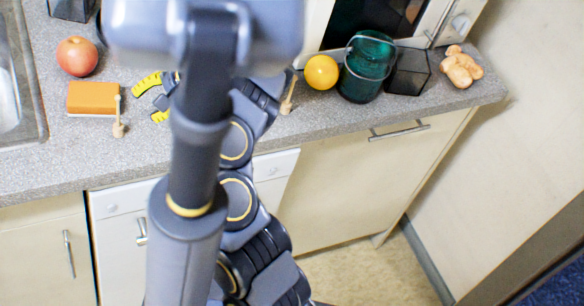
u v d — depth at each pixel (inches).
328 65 48.40
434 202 77.61
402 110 50.81
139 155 43.12
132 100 46.15
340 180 60.74
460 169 71.43
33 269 51.86
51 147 42.22
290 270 22.25
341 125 48.59
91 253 59.30
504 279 67.31
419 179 68.39
